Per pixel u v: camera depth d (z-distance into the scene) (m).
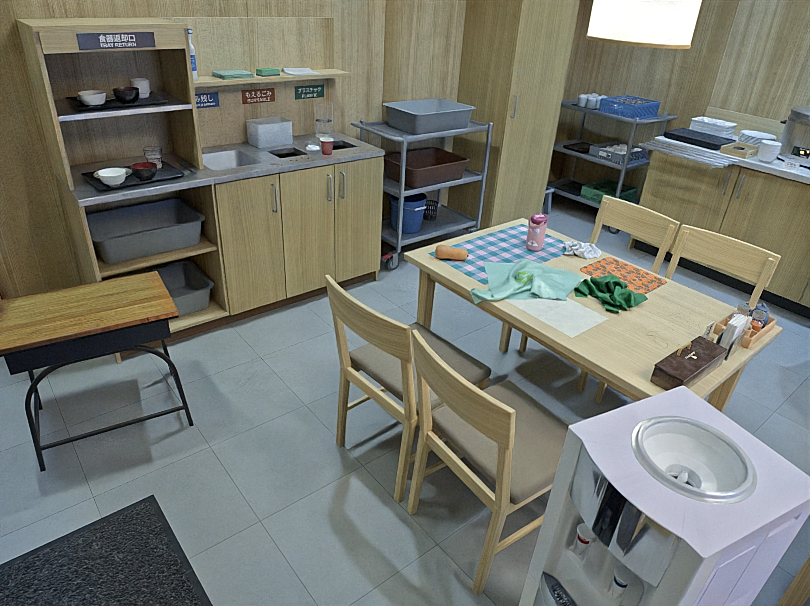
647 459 0.993
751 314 1.881
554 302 1.983
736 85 3.934
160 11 2.635
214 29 2.806
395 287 3.523
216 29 2.812
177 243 2.727
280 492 2.081
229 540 1.890
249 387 2.601
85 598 1.675
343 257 3.306
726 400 2.050
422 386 1.717
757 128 3.888
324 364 2.786
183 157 2.831
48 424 2.316
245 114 3.100
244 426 2.375
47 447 2.072
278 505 2.029
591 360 1.684
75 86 2.529
